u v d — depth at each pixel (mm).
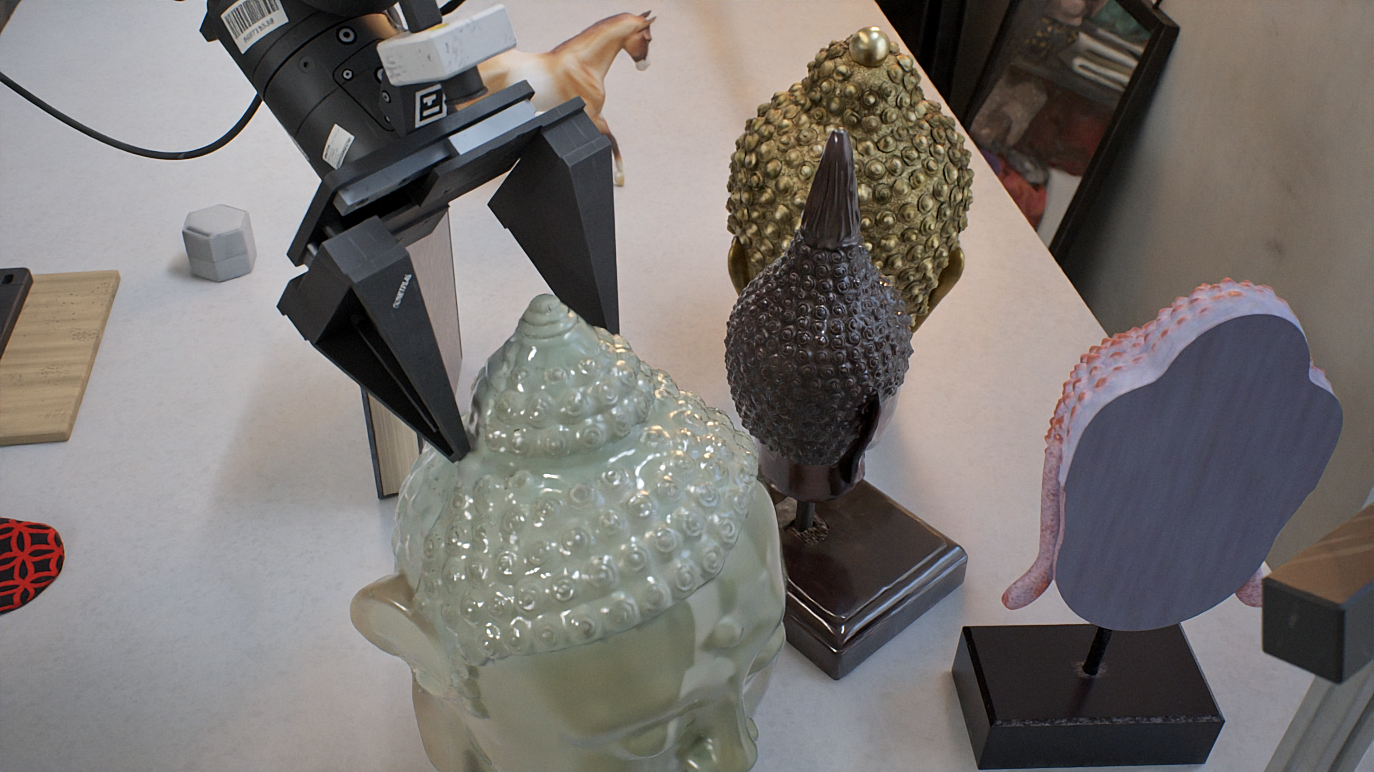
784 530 784
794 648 755
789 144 812
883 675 742
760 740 704
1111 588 618
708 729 546
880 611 742
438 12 453
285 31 492
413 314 478
